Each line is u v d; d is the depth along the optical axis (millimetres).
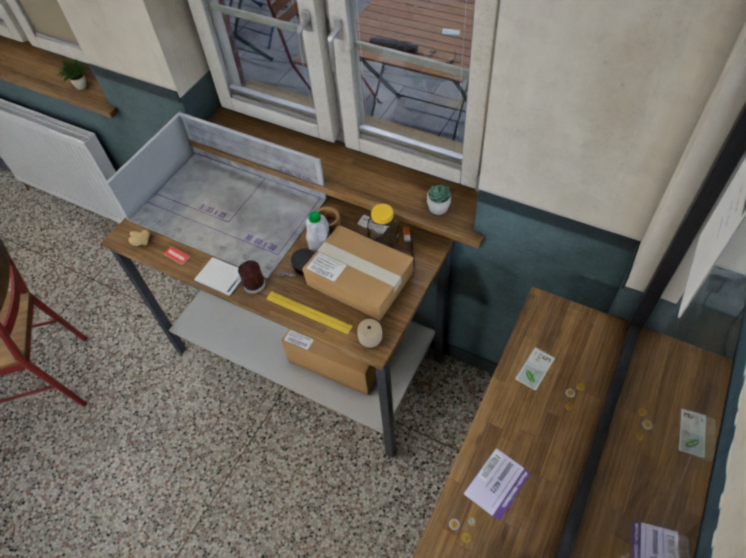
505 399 1689
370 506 2456
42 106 2895
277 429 2668
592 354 1757
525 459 1588
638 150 1542
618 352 1757
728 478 327
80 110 2750
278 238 2198
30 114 2896
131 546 2411
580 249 1908
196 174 2414
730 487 319
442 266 2227
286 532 2413
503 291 2266
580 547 1458
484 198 1929
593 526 1484
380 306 1914
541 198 1823
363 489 2497
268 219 2255
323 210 2214
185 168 2438
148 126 2576
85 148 2779
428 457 2561
